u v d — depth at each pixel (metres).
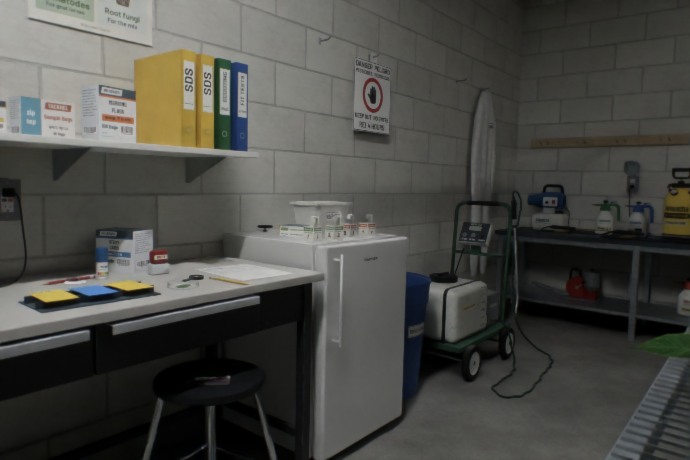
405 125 3.338
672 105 4.031
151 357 1.385
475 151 3.974
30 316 1.188
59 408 1.795
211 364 1.718
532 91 4.684
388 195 3.245
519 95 4.757
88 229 1.830
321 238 2.062
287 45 2.501
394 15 3.163
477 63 4.062
